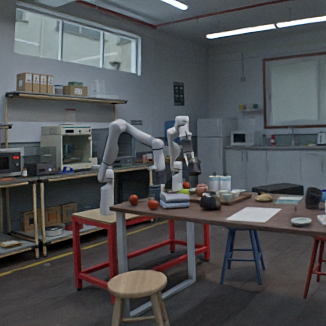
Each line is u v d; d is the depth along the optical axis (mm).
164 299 2416
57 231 3430
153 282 1705
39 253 3324
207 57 7236
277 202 2170
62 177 3462
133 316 2147
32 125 3919
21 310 2174
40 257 3214
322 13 5301
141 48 5570
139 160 4885
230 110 6998
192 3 4749
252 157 6109
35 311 2177
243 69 6898
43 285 2593
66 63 4355
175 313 2240
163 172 2382
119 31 5167
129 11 4957
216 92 7154
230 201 2252
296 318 2159
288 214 1886
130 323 2098
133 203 2143
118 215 2140
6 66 3661
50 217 3784
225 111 7047
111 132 2417
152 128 5731
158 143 2390
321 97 6227
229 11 4835
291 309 2279
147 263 3145
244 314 2227
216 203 2006
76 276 2535
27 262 3064
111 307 2297
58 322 2060
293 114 6483
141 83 5547
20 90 3640
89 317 2148
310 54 6296
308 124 6291
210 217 1854
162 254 3391
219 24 5752
